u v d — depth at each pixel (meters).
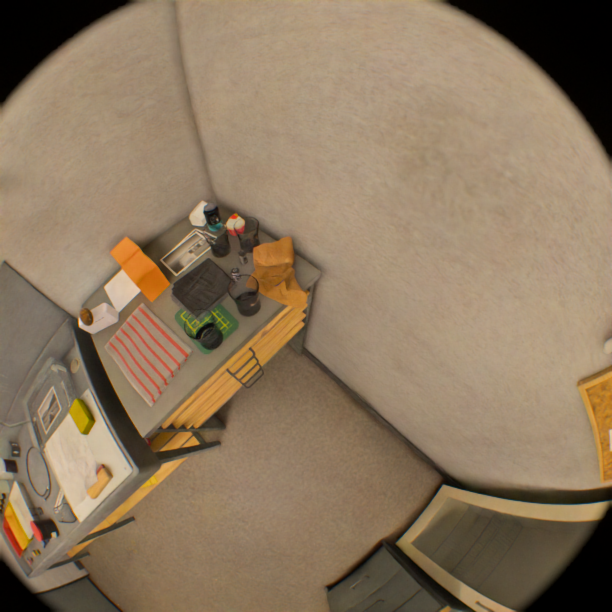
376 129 0.259
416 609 0.283
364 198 0.399
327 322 0.947
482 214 0.235
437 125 0.183
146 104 0.341
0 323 0.320
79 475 0.399
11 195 0.180
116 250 0.609
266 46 0.187
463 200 0.247
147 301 0.646
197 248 0.726
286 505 1.122
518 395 0.358
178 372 0.556
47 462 0.467
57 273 0.488
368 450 1.254
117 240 0.634
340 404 1.378
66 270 0.517
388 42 0.098
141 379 0.537
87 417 0.454
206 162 0.679
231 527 1.047
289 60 0.208
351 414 1.351
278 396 1.403
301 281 0.666
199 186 0.752
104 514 0.401
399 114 0.209
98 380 0.563
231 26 0.139
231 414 1.354
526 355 0.296
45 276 0.448
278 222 0.683
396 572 0.607
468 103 0.117
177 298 0.640
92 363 0.592
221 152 0.579
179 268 0.690
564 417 0.224
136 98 0.299
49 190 0.298
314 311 0.966
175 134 0.505
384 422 1.266
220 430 1.311
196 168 0.677
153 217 0.696
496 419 0.470
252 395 1.404
